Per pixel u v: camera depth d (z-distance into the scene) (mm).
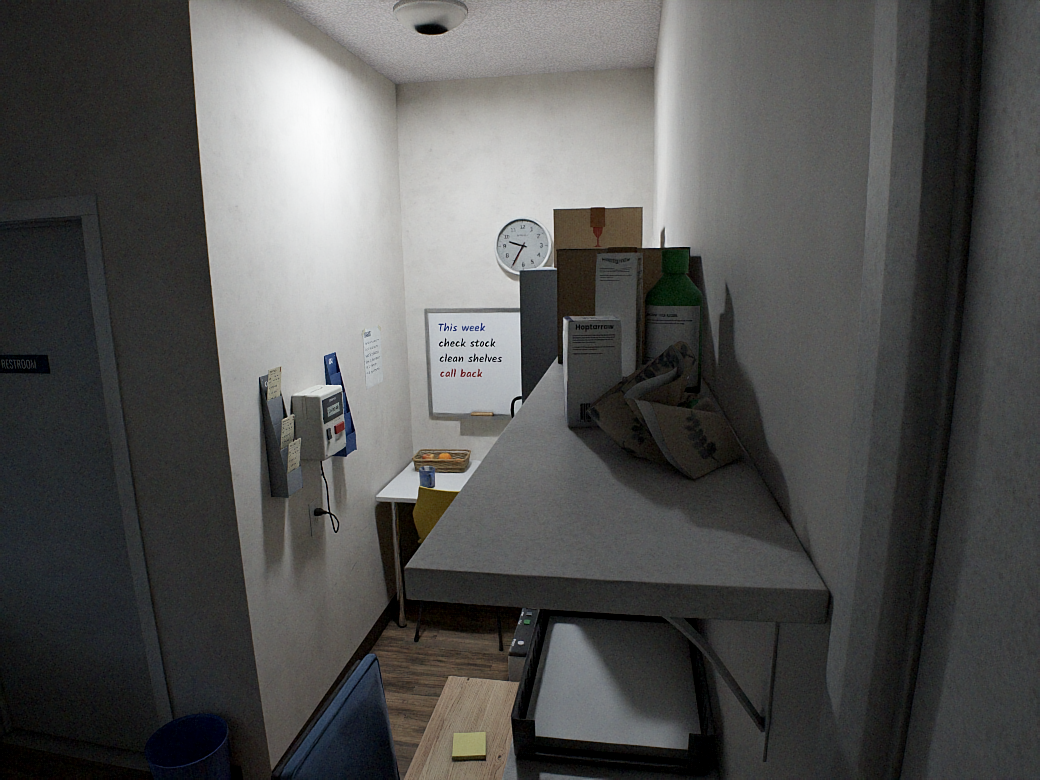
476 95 3283
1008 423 193
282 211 2272
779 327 499
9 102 1882
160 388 1982
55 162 1894
